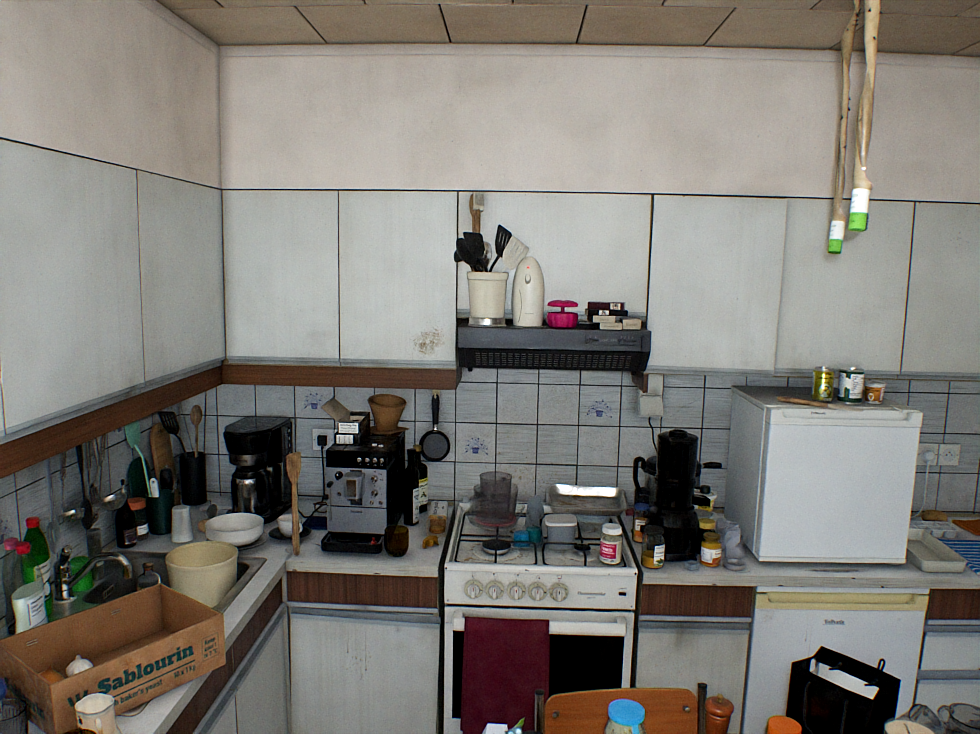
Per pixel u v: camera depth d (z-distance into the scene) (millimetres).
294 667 2421
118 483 2454
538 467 2880
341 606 2375
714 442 2833
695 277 2427
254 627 2120
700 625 2348
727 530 2441
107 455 2382
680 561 2375
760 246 2393
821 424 2278
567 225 2430
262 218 2475
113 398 1849
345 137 2424
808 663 1540
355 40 2341
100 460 2296
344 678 2418
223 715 1885
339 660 2409
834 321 2432
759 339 2435
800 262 2410
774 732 1464
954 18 1947
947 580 2252
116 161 1799
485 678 2283
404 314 2498
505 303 2476
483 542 2462
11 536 1904
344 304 2503
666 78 2349
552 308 2471
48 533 2013
